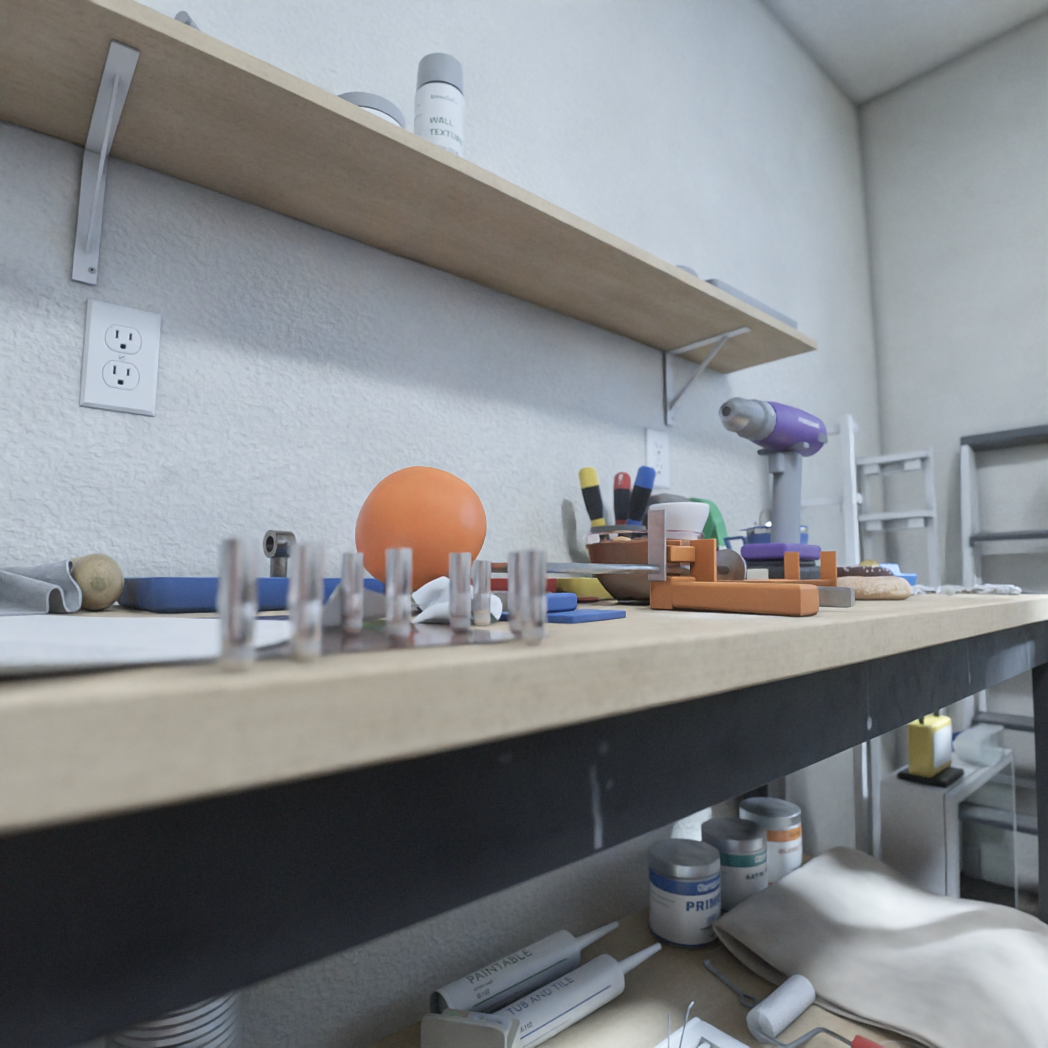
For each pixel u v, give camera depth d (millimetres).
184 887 181
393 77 914
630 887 1123
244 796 194
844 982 801
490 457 984
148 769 152
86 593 501
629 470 1195
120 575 520
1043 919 930
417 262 921
